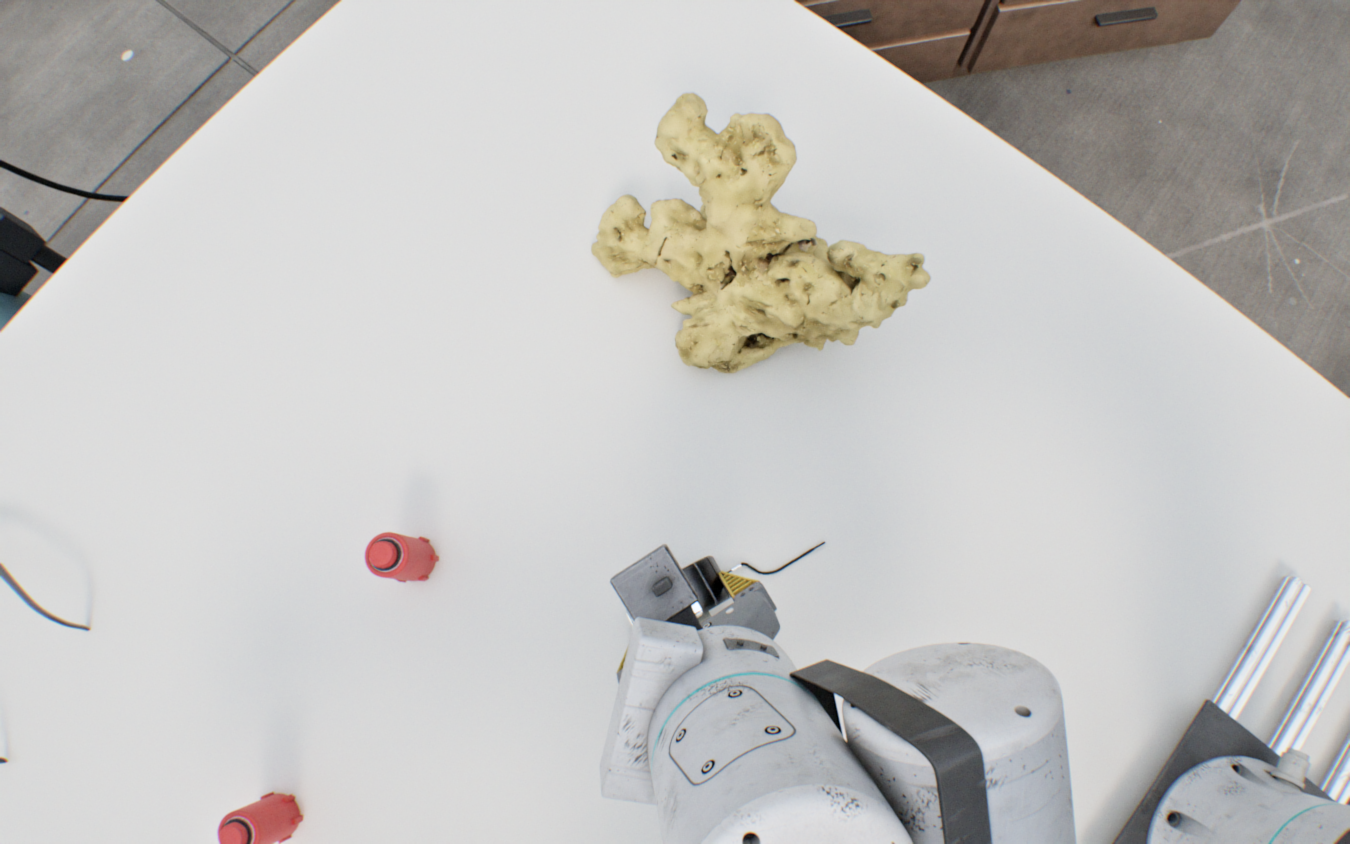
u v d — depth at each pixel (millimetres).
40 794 648
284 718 671
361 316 766
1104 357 758
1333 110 1773
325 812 651
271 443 734
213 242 787
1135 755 665
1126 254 786
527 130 819
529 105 826
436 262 780
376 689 678
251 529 713
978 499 722
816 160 810
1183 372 754
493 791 658
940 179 806
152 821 645
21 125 1755
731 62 840
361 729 670
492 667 684
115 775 655
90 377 750
